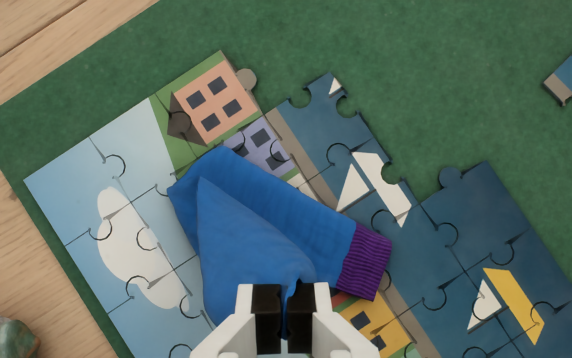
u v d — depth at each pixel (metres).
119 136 0.293
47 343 0.295
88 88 0.297
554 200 0.289
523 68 0.293
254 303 0.150
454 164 0.291
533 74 0.292
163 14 0.298
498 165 0.291
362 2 0.296
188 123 0.293
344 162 0.290
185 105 0.293
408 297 0.286
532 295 0.285
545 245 0.288
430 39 0.295
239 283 0.176
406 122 0.293
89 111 0.297
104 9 0.302
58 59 0.302
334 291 0.287
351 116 0.294
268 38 0.297
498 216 0.287
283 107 0.292
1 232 0.298
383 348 0.285
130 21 0.299
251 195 0.282
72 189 0.293
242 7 0.298
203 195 0.246
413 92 0.293
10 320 0.274
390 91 0.294
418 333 0.285
